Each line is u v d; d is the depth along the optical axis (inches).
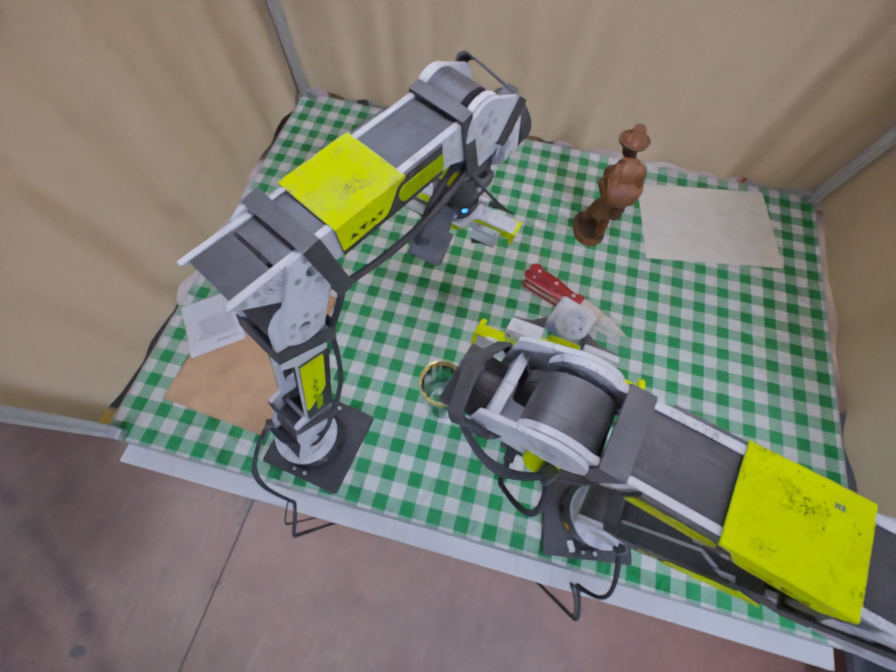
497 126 14.23
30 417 21.06
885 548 8.66
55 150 19.96
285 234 10.81
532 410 10.04
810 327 30.43
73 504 55.33
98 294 23.99
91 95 21.06
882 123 29.12
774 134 31.60
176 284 30.15
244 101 31.76
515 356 12.64
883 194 29.43
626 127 34.43
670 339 29.78
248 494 25.17
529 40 29.52
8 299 19.62
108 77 21.38
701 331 30.09
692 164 35.53
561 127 35.91
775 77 27.96
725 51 27.33
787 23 25.21
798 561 8.46
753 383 28.63
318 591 52.08
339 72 36.27
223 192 31.56
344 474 25.07
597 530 18.99
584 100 33.08
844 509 8.83
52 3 18.33
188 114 26.89
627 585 23.67
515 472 11.63
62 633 49.85
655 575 23.91
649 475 9.29
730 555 9.11
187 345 28.71
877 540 8.72
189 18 25.46
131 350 27.11
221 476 25.54
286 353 13.56
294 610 51.24
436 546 24.31
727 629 23.08
